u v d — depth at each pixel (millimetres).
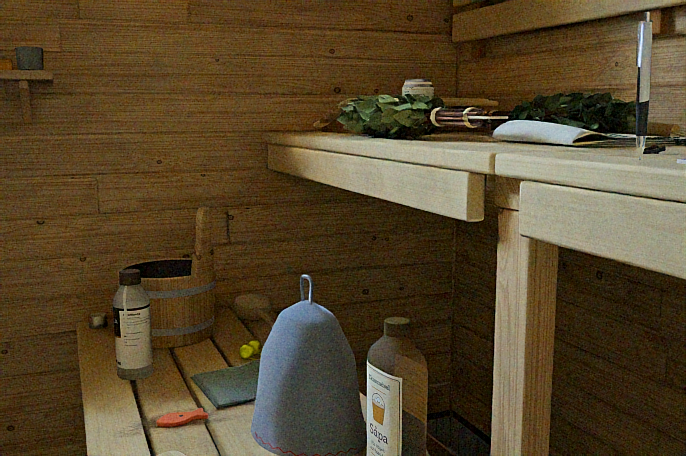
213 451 1047
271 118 1814
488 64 1855
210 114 1754
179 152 1740
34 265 1652
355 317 1991
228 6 1731
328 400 1017
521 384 879
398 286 2028
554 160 742
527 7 1619
